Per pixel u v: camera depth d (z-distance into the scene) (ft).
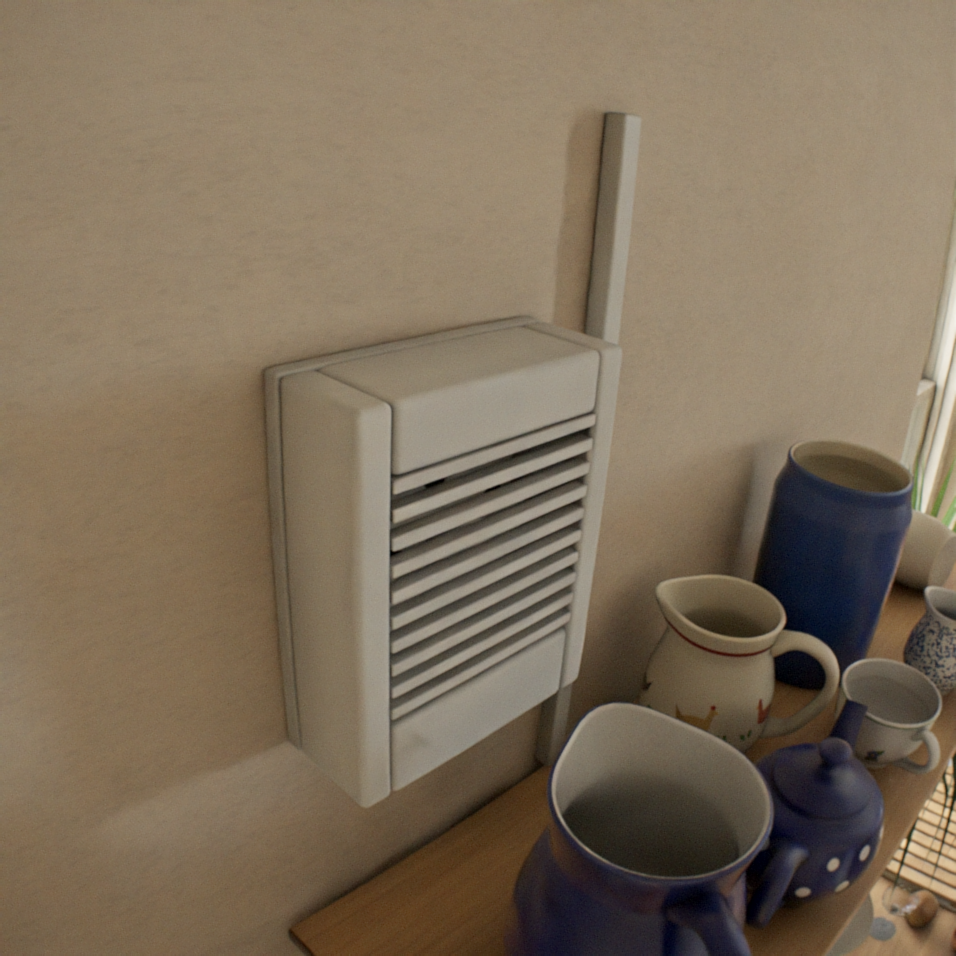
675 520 2.128
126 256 0.896
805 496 2.161
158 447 1.015
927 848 5.682
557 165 1.372
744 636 2.055
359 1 0.986
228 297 1.019
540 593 1.370
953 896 5.137
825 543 2.130
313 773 1.439
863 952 4.895
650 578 2.136
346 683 1.145
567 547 1.423
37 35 0.708
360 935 1.493
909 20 2.357
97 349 0.909
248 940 1.457
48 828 1.040
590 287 1.534
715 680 1.832
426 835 1.788
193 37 0.847
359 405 0.982
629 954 1.088
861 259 2.554
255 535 1.178
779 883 1.376
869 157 2.371
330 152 1.050
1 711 0.940
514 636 1.386
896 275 2.888
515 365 1.166
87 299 0.878
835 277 2.425
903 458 7.036
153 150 0.871
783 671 2.322
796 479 2.197
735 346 2.060
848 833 1.459
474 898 1.610
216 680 1.207
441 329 1.311
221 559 1.146
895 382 3.284
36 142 0.761
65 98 0.766
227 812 1.309
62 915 1.094
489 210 1.296
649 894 1.038
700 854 1.410
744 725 1.861
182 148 0.897
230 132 0.935
